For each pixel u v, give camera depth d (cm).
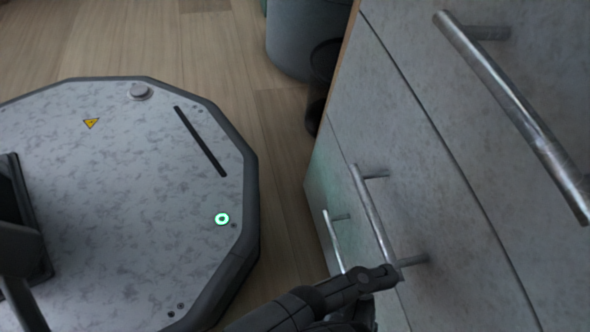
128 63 95.5
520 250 16.8
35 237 9.5
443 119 21.7
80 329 35.3
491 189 18.4
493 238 18.8
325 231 59.3
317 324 16.1
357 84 34.3
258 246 54.9
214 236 43.6
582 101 12.1
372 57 29.9
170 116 54.2
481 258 20.1
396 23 24.9
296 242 69.7
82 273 39.0
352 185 41.3
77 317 36.0
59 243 40.8
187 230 43.7
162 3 114.8
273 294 63.4
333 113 43.5
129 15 109.4
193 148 51.1
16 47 96.6
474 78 18.1
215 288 40.1
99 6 111.6
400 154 28.2
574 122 12.7
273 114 89.2
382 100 29.6
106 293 38.1
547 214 14.8
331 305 18.0
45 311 35.8
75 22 105.5
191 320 37.6
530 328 16.3
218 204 46.2
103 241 41.6
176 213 44.9
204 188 47.4
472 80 18.3
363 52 31.5
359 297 20.7
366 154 35.3
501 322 18.7
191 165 49.4
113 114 53.4
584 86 11.9
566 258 13.9
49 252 39.9
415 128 25.2
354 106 36.2
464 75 18.9
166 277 40.0
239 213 45.8
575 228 13.3
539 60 13.8
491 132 17.7
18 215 39.7
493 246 18.9
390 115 28.7
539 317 15.7
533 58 14.0
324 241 61.5
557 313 14.5
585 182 9.9
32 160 47.1
